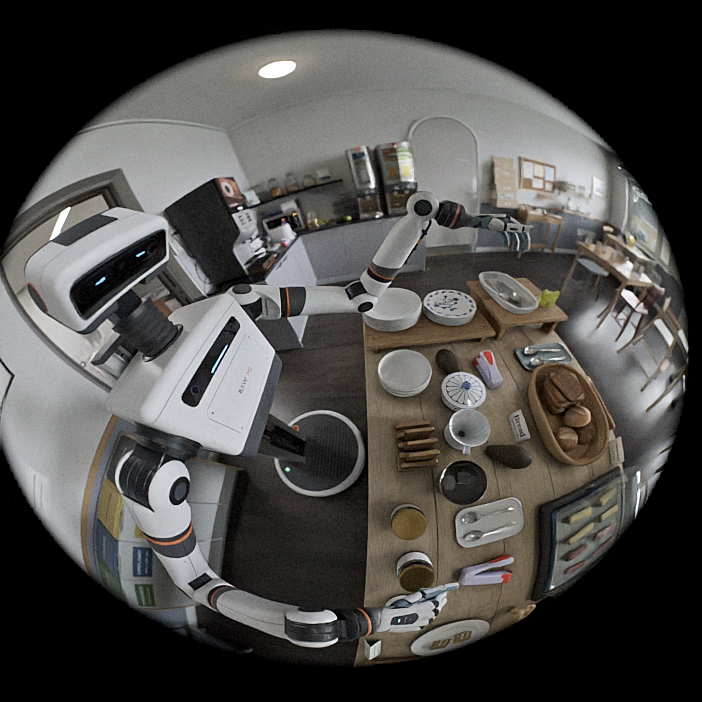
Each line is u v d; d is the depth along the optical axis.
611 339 0.997
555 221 1.640
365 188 1.755
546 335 0.555
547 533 0.171
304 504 0.977
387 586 0.225
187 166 1.058
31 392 0.248
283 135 1.529
